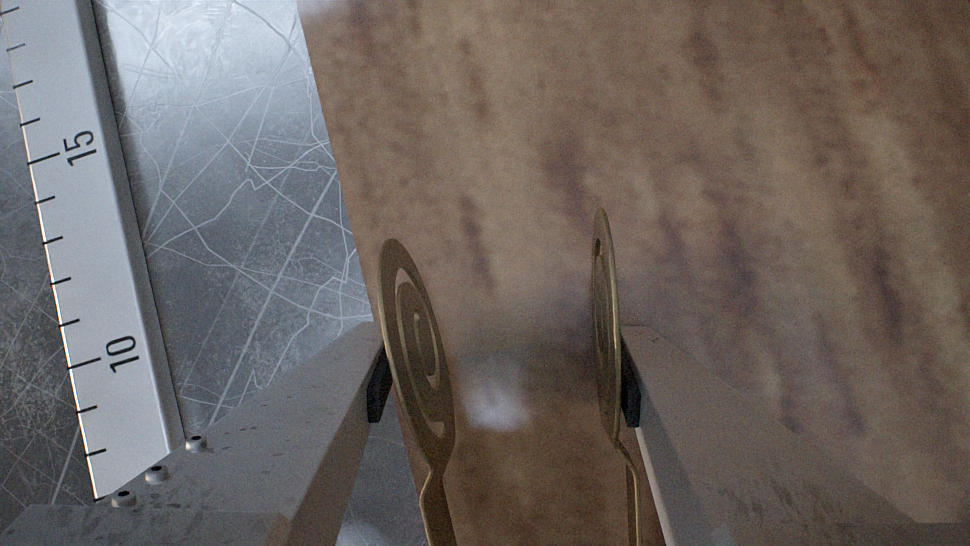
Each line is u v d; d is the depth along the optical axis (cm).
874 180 17.7
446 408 16.8
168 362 18.9
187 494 9.3
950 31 18.0
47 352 19.3
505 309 18.1
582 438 17.6
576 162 18.5
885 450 16.9
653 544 17.1
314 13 19.6
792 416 17.2
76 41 19.5
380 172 18.9
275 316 18.8
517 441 17.7
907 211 17.6
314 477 9.8
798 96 18.2
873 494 9.5
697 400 12.4
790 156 18.0
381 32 19.4
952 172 17.6
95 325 18.4
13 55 19.6
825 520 8.9
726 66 18.4
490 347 18.1
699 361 17.6
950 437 16.8
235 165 19.5
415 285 17.1
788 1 18.5
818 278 17.6
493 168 18.6
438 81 19.1
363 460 18.2
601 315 15.6
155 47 20.1
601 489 17.4
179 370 18.9
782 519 8.9
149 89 20.0
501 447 17.7
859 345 17.3
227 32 20.0
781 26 18.4
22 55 19.6
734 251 17.8
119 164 19.4
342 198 19.1
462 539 17.5
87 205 18.8
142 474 9.8
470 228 18.5
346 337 15.4
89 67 19.4
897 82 18.0
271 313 18.9
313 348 18.6
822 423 17.1
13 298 19.6
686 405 12.2
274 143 19.4
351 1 19.6
